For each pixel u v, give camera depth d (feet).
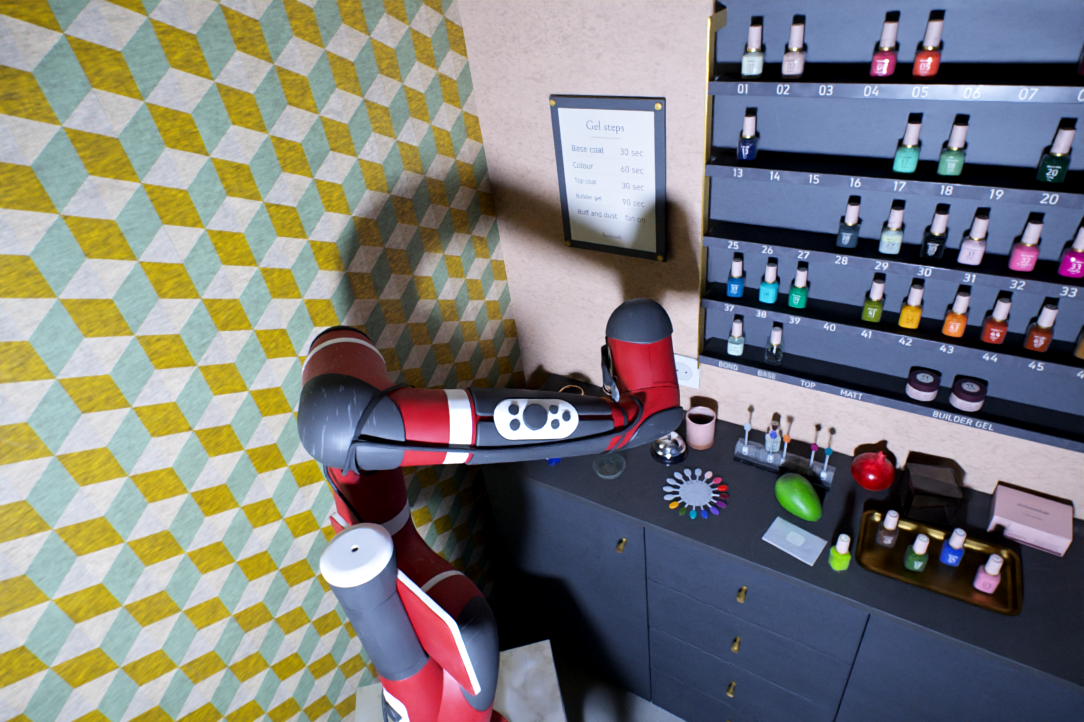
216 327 3.005
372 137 3.573
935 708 3.608
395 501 3.015
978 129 2.862
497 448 2.338
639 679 5.379
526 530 4.938
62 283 2.417
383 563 2.236
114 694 2.966
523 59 3.913
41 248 2.335
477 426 2.308
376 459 2.191
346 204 3.517
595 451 2.591
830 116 3.148
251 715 3.740
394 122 3.690
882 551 3.654
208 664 3.392
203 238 2.856
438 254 4.291
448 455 2.307
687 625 4.493
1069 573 3.431
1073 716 3.108
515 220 4.694
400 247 3.960
